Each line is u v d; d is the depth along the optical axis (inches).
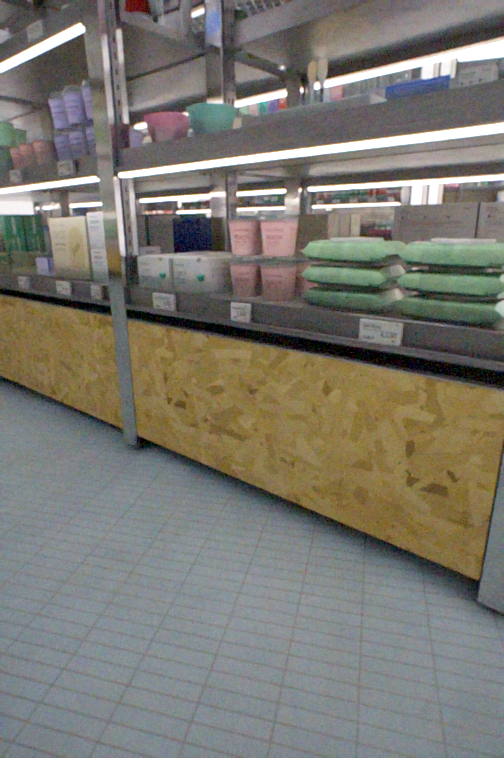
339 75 56.96
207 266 39.96
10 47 49.72
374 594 30.89
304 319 33.74
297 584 31.90
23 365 65.21
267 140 32.17
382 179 56.62
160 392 45.95
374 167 51.10
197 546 35.88
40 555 35.05
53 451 51.40
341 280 31.78
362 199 159.54
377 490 32.43
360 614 29.31
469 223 47.27
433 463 29.27
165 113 40.17
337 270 31.82
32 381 64.53
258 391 37.48
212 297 39.18
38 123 85.27
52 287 56.03
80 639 27.82
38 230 65.75
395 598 30.52
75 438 54.51
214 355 39.77
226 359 38.96
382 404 30.62
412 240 51.32
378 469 31.98
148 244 80.07
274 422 37.16
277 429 37.13
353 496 33.88
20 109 75.04
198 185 71.81
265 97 65.06
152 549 35.60
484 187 277.41
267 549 35.43
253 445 39.31
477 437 27.11
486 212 45.95
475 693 24.26
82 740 22.33
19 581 32.47
